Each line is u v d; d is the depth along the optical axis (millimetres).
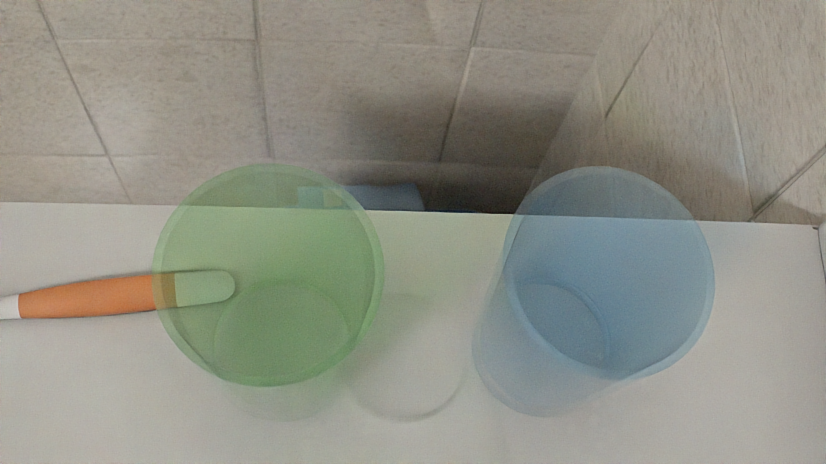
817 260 398
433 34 809
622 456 358
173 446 345
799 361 379
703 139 581
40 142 997
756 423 367
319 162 1061
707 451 361
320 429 352
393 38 815
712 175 565
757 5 494
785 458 362
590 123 858
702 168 582
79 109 927
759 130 496
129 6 756
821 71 422
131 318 362
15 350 352
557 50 832
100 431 344
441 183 1118
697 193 591
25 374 349
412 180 1110
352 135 997
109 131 977
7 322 356
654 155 677
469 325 373
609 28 795
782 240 400
